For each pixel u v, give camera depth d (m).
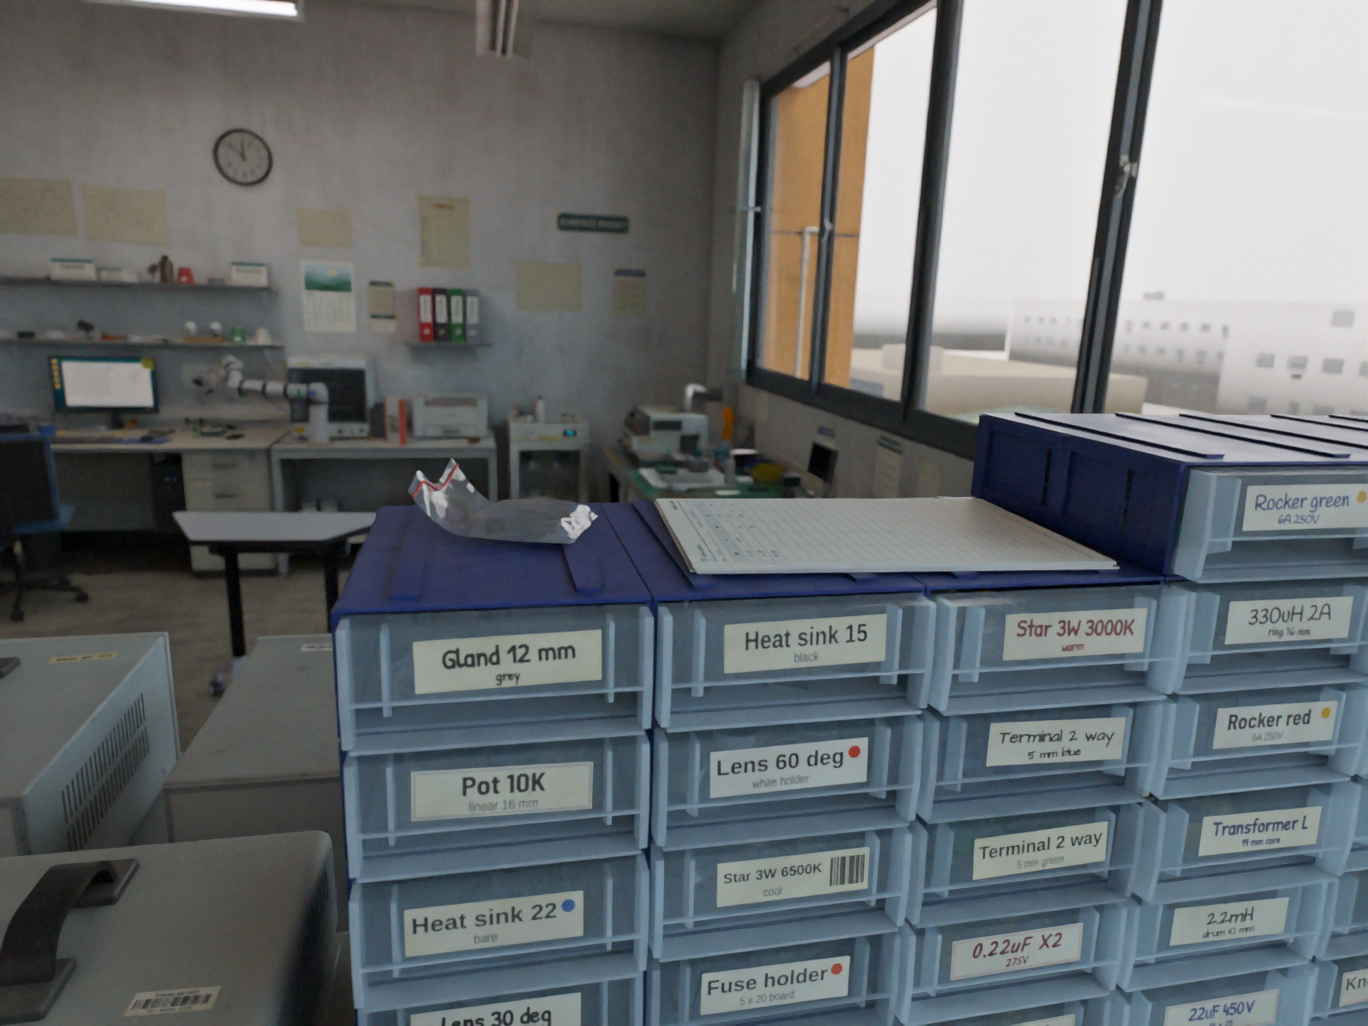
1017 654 0.361
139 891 0.440
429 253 5.461
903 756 0.376
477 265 5.539
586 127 5.490
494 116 5.362
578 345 5.788
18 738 0.637
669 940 0.374
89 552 5.352
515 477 5.418
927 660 0.356
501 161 5.429
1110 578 0.385
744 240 4.847
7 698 0.697
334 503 5.147
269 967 0.393
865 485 3.559
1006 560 0.387
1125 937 0.421
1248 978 0.486
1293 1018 0.456
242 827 0.601
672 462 4.598
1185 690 0.391
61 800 0.620
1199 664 0.422
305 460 5.586
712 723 0.345
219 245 5.203
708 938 0.376
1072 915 0.453
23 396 5.165
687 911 0.364
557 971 0.354
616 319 5.802
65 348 5.154
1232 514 0.375
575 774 0.335
